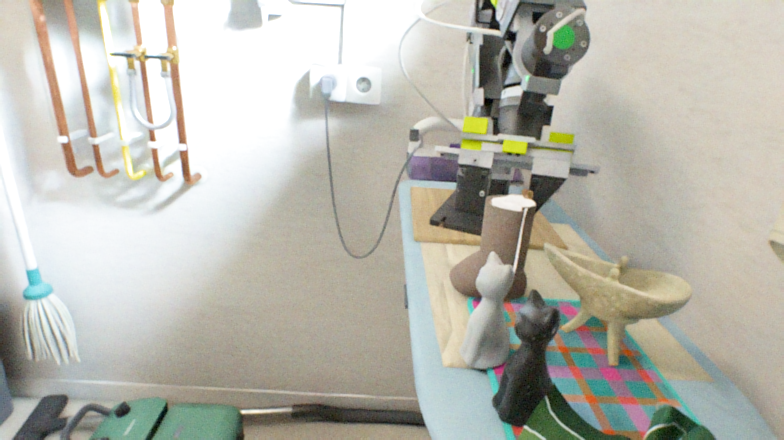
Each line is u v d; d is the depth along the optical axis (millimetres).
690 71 602
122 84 1082
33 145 1140
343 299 1328
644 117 701
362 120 1119
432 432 382
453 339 485
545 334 344
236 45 1048
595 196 843
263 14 966
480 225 732
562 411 372
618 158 770
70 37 1039
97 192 1192
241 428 1218
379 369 1434
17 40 1041
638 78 724
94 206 1208
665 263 630
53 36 1038
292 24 1031
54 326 1253
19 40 1041
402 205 856
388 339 1387
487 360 437
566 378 436
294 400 1472
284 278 1299
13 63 1061
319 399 1470
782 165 456
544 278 624
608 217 792
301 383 1456
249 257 1271
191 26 1031
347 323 1362
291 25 1031
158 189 1189
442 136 1135
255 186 1187
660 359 477
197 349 1400
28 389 1451
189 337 1381
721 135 541
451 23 1031
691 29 605
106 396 1463
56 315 1260
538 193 553
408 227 756
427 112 1111
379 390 1469
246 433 1393
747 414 413
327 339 1386
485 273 415
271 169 1168
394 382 1455
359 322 1361
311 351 1404
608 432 378
